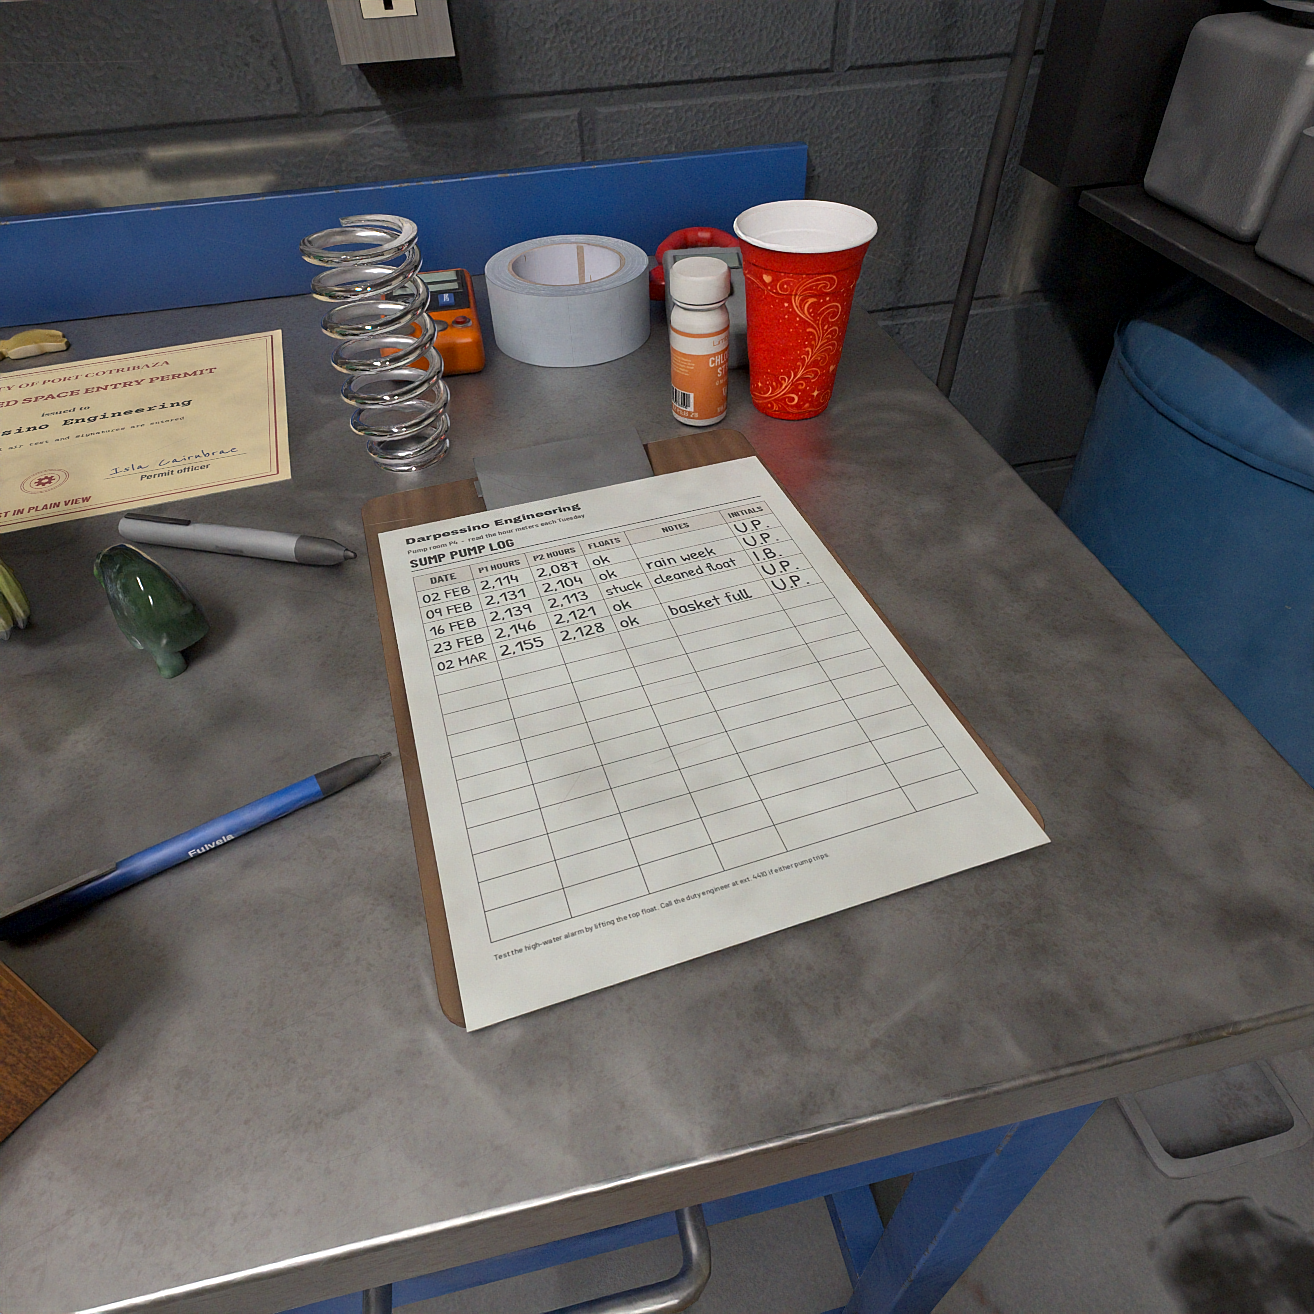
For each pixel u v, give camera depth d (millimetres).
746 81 711
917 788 351
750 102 721
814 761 362
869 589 445
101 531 499
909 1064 280
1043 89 685
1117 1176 1054
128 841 349
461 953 307
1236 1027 286
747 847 334
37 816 359
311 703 400
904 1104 272
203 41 623
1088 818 344
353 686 406
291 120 664
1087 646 412
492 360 637
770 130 739
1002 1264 995
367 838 347
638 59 685
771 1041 287
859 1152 285
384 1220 254
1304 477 598
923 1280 673
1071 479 846
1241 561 657
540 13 653
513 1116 272
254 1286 248
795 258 485
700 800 350
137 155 658
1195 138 616
